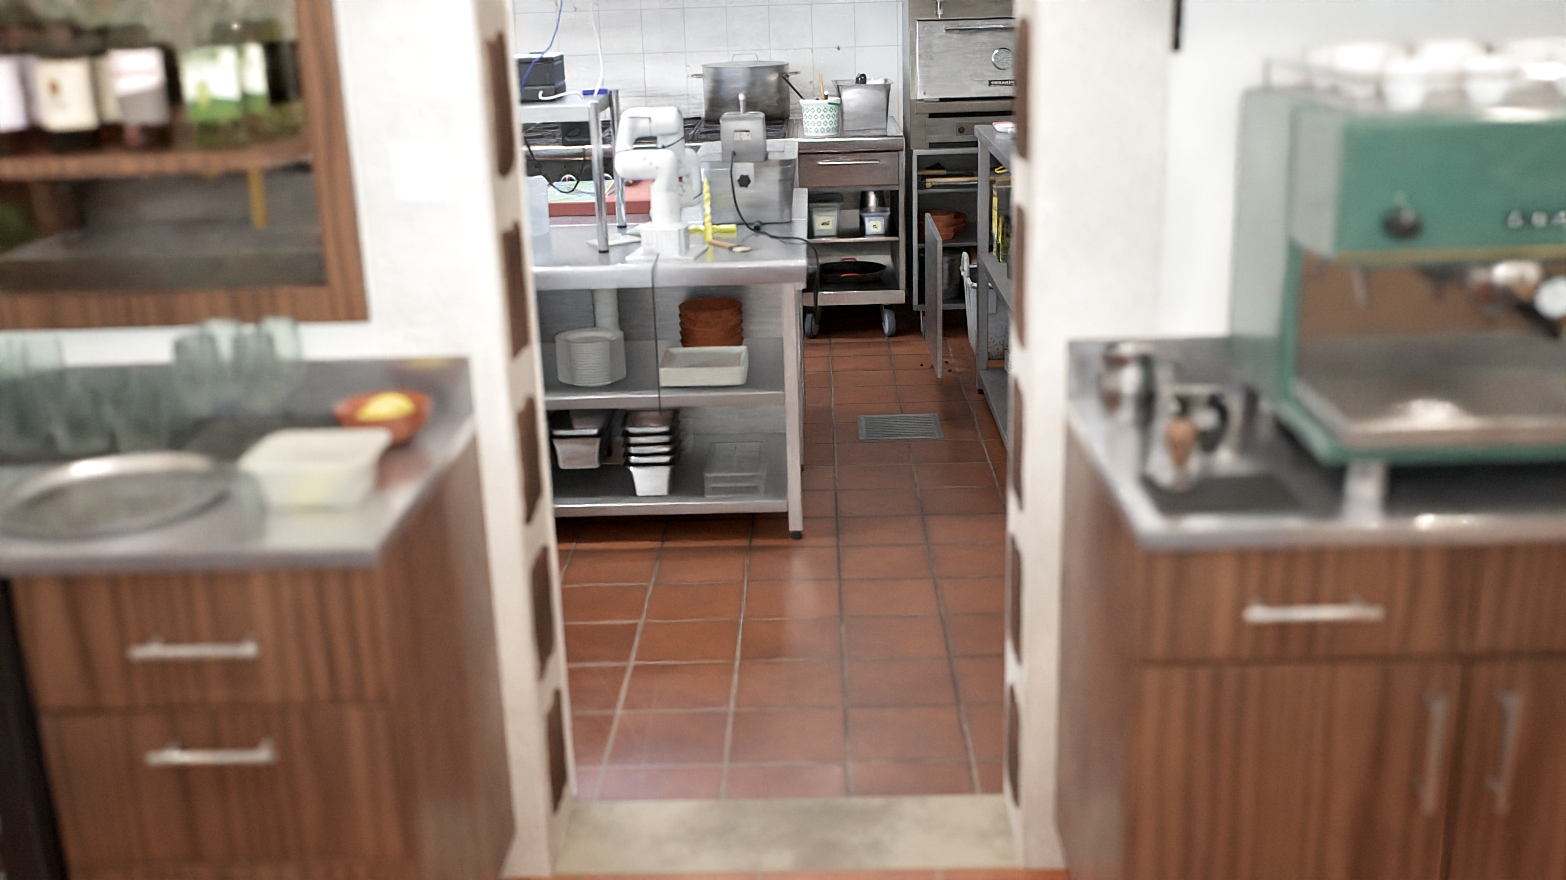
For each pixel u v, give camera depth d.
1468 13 2.301
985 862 2.775
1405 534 1.897
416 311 2.456
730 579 4.103
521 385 2.607
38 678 2.011
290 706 2.026
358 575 1.959
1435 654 1.967
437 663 2.219
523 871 2.767
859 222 6.968
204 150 2.197
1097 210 2.388
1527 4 2.296
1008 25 6.186
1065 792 2.574
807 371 6.193
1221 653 1.972
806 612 3.877
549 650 2.761
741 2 7.143
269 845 2.082
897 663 3.578
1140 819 2.047
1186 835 2.053
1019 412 2.567
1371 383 2.071
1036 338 2.452
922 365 6.211
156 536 1.984
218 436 2.396
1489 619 1.951
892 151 6.956
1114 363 2.317
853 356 6.407
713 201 4.682
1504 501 1.954
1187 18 2.310
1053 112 2.344
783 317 4.169
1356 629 1.958
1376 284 2.082
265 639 1.989
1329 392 2.036
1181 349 2.451
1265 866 2.066
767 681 3.508
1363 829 2.046
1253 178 2.234
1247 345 2.287
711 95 6.831
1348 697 1.988
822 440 5.283
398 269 2.436
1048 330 2.448
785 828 2.906
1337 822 2.043
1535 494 1.976
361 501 2.093
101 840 2.084
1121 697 2.056
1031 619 2.601
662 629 3.804
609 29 7.190
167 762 1.997
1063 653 2.559
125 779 2.055
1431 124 1.840
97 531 1.970
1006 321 6.209
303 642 1.989
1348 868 2.064
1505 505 1.940
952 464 4.986
